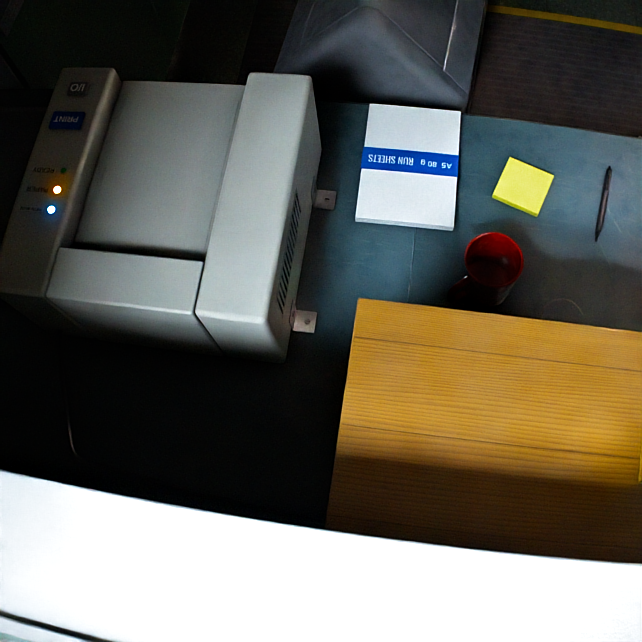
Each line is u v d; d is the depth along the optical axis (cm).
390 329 70.6
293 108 92.4
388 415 68.1
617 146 109.3
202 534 54.0
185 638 51.7
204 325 88.9
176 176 94.7
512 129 111.6
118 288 86.6
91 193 95.1
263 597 52.2
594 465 64.9
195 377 103.4
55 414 103.4
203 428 101.0
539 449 65.8
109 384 104.1
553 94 199.9
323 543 53.1
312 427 99.8
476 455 66.2
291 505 96.8
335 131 113.9
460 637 50.1
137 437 101.4
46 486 56.1
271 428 100.2
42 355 106.4
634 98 197.7
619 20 207.3
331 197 110.0
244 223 87.8
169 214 93.0
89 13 147.8
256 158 90.5
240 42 214.5
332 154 112.6
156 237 92.2
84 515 55.2
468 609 50.7
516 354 68.8
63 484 56.1
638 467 64.4
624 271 102.9
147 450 100.7
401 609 51.2
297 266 101.8
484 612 50.5
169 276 86.5
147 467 99.9
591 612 49.7
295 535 53.5
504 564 51.5
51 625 52.6
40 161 93.5
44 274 88.1
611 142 109.6
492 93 201.4
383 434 67.6
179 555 53.7
